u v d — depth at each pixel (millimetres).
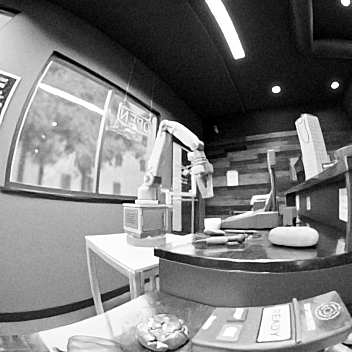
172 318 215
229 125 3275
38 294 594
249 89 2386
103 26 1129
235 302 268
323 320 58
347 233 172
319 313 72
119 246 696
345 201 293
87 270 1043
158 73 2143
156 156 824
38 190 842
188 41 1514
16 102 615
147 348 148
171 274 368
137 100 1844
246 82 2215
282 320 96
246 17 1011
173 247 414
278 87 2147
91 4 758
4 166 582
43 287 657
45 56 729
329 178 277
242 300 261
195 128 3244
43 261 736
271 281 240
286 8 680
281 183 2549
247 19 1036
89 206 1187
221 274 302
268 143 2775
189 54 1748
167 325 191
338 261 164
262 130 2863
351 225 164
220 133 3368
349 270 139
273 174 631
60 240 905
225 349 86
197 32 1358
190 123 3054
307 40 814
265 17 927
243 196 2922
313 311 82
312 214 655
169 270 374
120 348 113
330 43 694
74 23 858
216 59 1804
